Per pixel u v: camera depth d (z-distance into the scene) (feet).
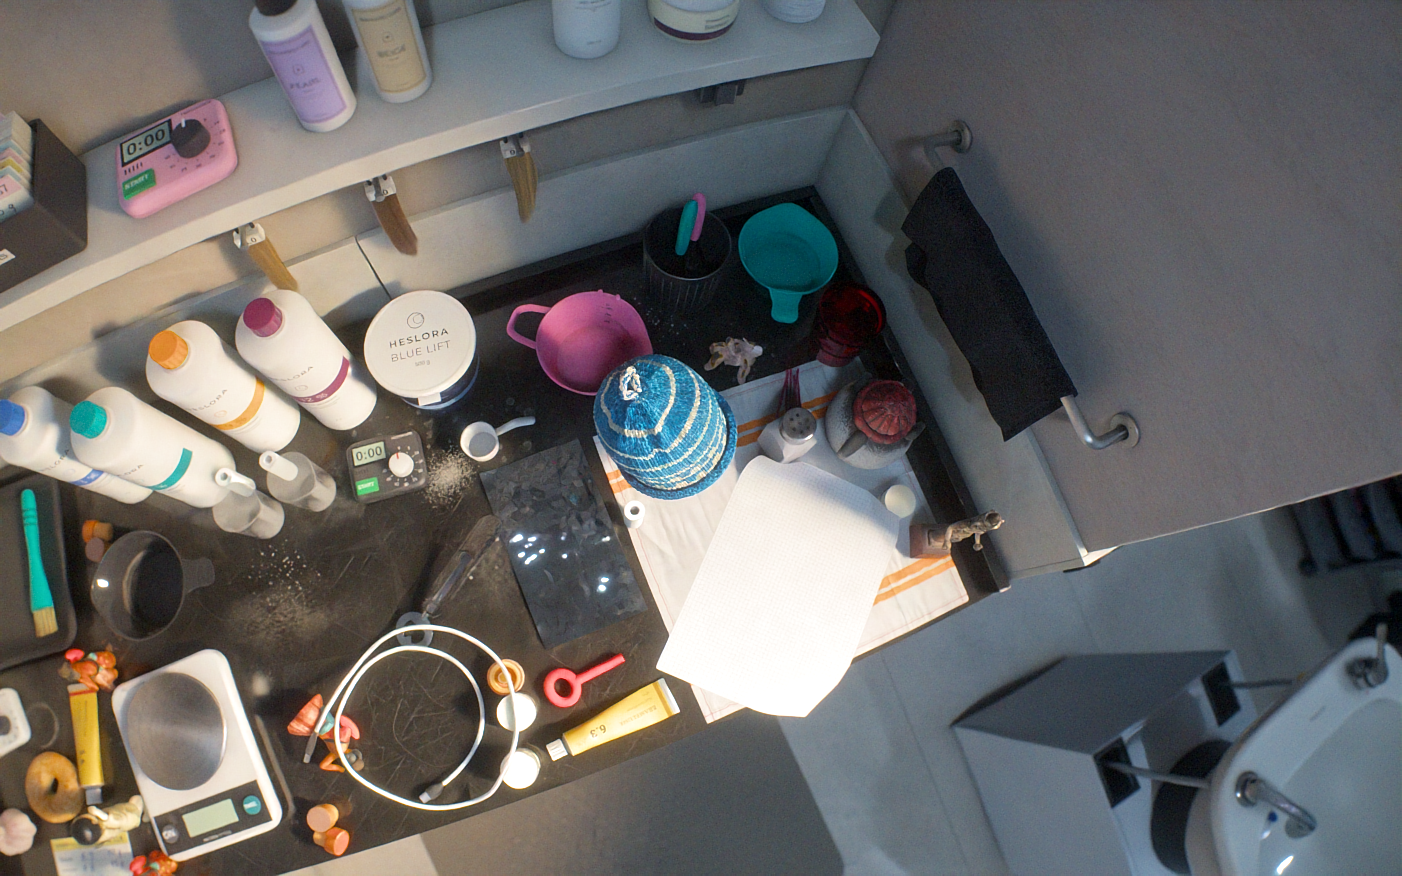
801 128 2.674
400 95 1.487
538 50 1.600
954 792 5.290
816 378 2.948
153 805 2.080
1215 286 1.439
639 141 2.440
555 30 1.555
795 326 3.009
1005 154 1.972
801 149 2.826
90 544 2.297
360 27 1.276
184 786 2.096
